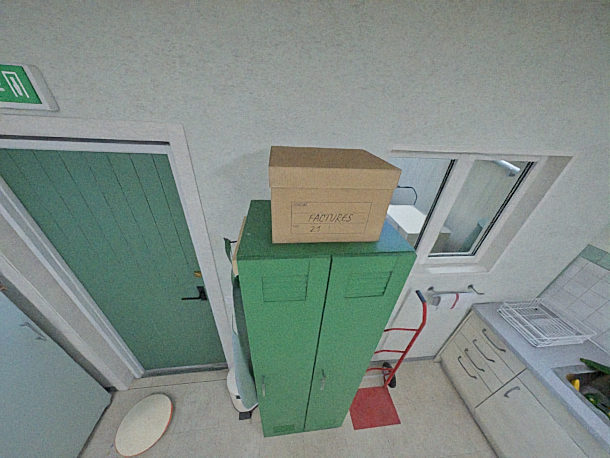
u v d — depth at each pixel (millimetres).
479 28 739
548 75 845
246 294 694
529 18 740
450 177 1151
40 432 1189
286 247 676
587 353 1355
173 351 1816
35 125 741
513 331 1461
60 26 626
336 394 1240
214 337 1774
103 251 1208
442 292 1557
